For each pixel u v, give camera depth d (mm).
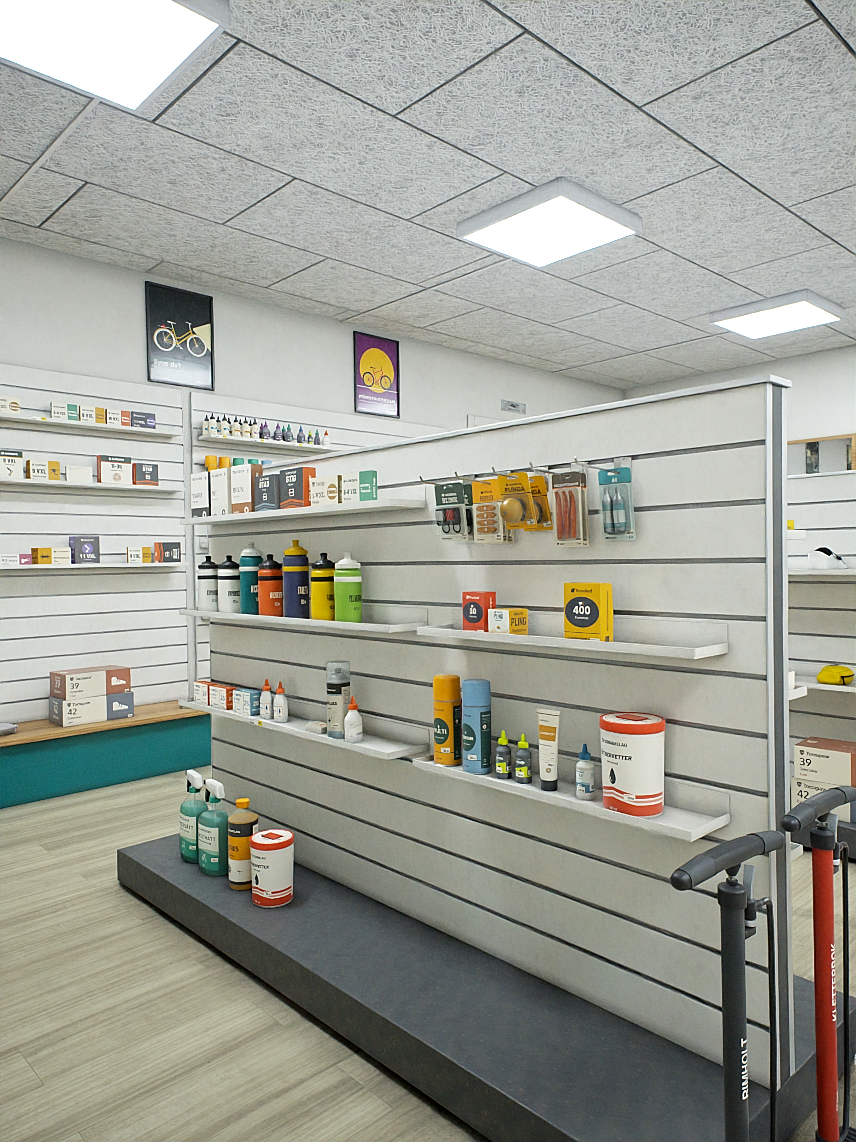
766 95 2733
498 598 1843
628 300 4853
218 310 4575
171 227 3711
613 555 1615
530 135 2950
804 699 3159
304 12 2284
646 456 1567
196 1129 1505
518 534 1795
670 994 1548
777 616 1417
